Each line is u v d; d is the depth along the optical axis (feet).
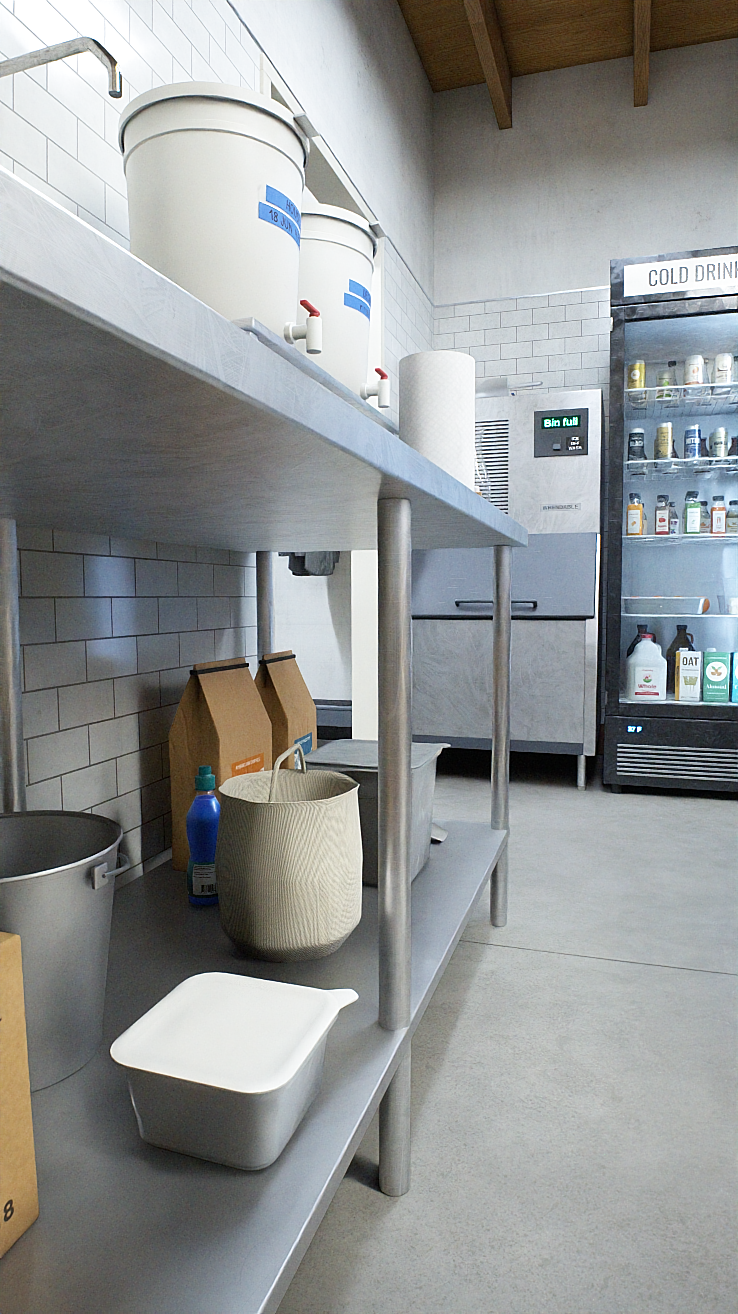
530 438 9.907
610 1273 2.677
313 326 3.990
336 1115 2.498
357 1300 2.582
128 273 1.070
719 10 9.961
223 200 3.727
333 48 7.786
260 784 4.062
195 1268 1.894
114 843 2.779
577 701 9.442
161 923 4.010
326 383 4.409
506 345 11.808
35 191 0.894
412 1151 3.329
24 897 2.470
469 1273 2.690
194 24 5.262
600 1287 2.619
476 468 10.152
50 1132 2.396
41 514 3.314
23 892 2.466
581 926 5.662
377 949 3.715
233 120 3.694
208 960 3.598
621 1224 2.901
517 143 11.522
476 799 9.285
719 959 5.101
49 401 1.411
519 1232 2.874
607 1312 2.519
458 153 11.808
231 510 3.230
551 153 11.381
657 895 6.235
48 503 2.934
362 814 4.472
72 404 1.436
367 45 8.805
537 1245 2.810
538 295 11.593
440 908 4.208
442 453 3.910
